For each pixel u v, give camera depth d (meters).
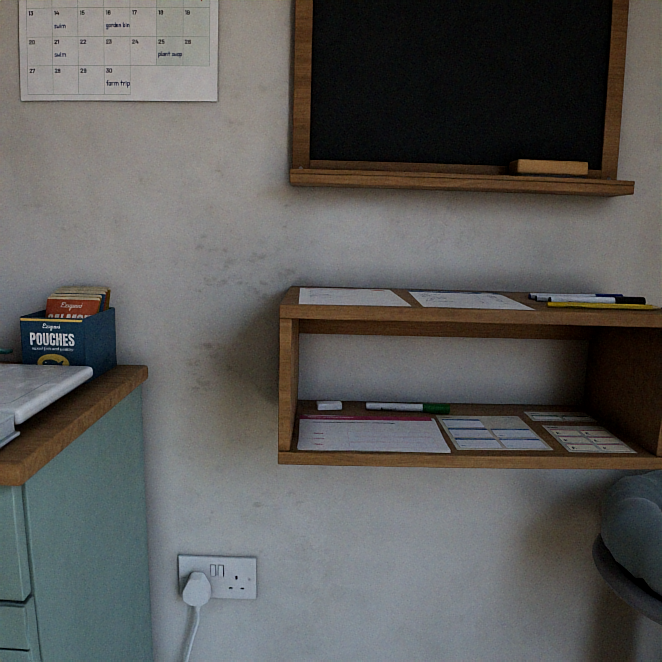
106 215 0.984
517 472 1.060
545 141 0.957
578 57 0.934
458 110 0.949
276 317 1.013
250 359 1.025
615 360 0.922
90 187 0.976
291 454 0.790
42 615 0.645
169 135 0.962
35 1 0.922
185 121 0.959
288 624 1.110
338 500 1.068
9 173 0.972
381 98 0.946
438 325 1.003
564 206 0.982
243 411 1.040
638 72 0.945
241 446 1.051
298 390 1.034
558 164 0.904
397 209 0.983
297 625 1.111
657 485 0.945
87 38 0.932
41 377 0.782
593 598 1.103
